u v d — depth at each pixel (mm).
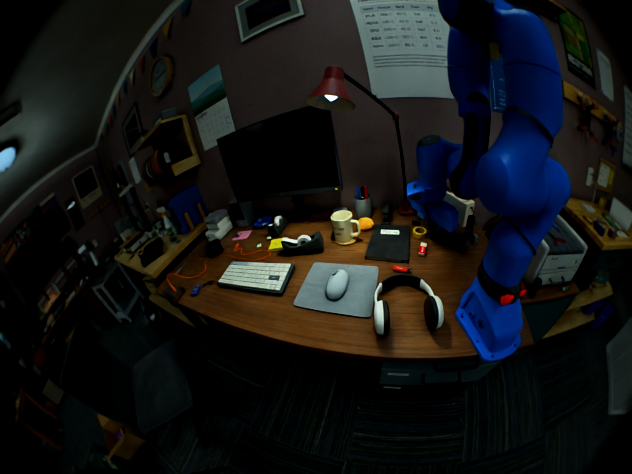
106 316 1371
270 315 526
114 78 598
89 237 1479
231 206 1003
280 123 624
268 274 643
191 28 498
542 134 109
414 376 476
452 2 90
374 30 455
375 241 691
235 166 782
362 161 823
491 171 190
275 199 1077
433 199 500
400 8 349
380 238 699
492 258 281
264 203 1115
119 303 1460
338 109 491
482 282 314
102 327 1377
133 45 439
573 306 334
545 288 388
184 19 444
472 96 235
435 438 511
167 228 1054
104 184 1681
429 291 440
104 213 1749
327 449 610
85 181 1301
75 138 731
